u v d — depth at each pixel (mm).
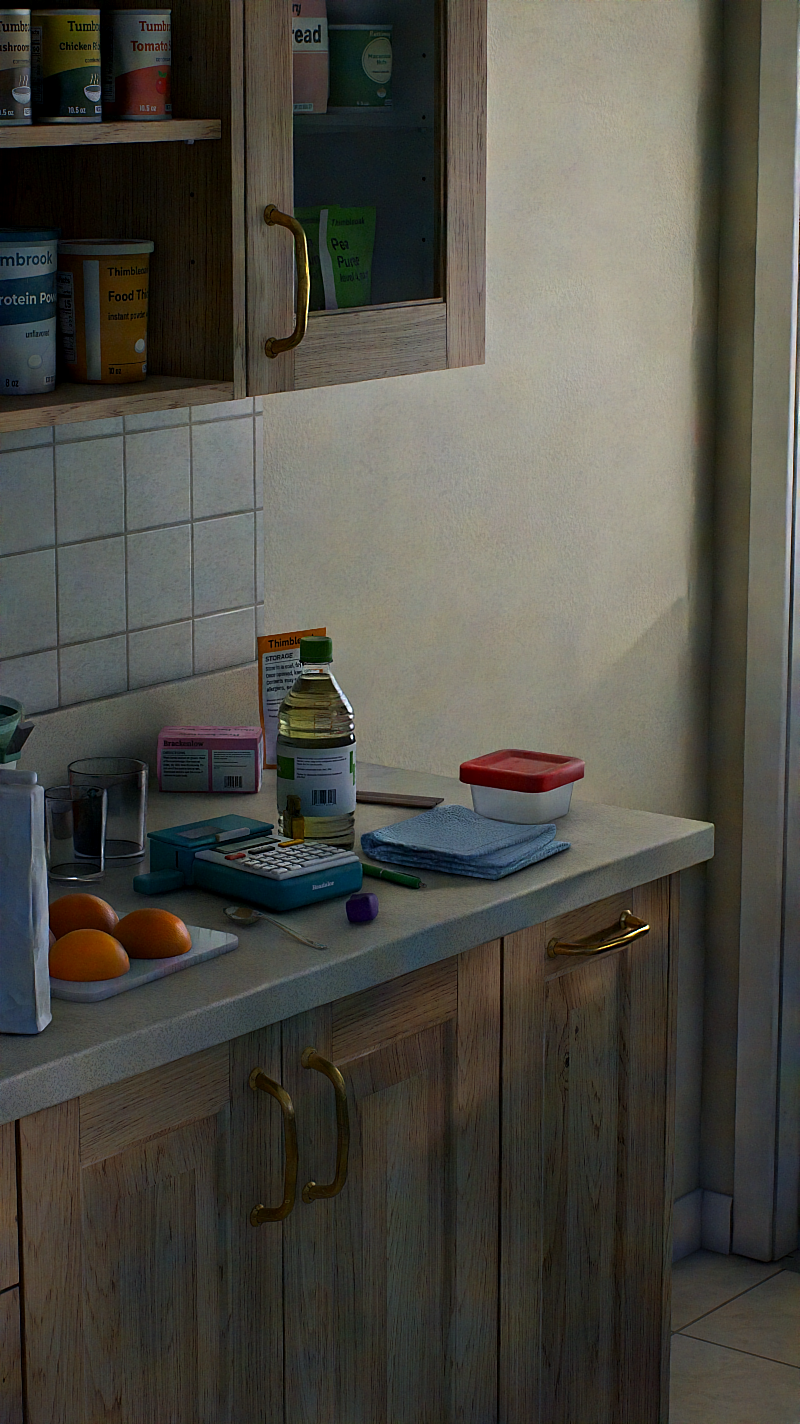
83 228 3174
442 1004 3053
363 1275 3009
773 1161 4547
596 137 4095
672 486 4343
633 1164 3367
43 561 3373
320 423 3724
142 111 3002
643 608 4324
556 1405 3314
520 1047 3169
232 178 3049
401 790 3483
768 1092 4521
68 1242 2668
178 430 3516
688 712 4449
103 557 3446
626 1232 3374
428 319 3321
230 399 3088
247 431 3609
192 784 3466
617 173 4143
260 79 3062
